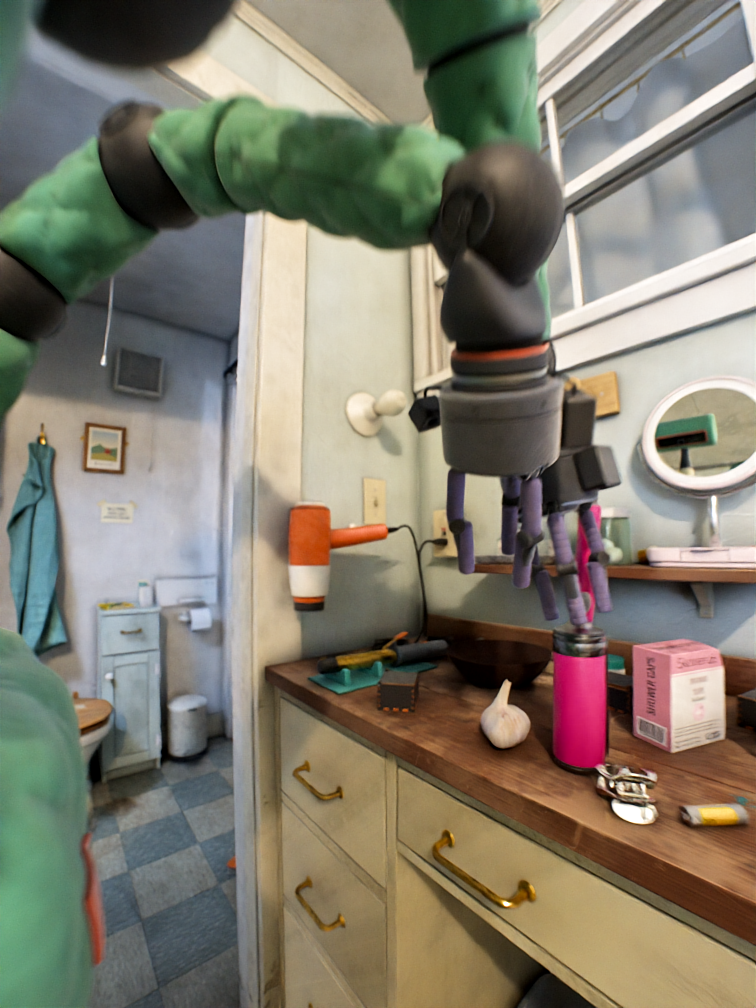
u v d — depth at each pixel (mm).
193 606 2198
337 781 608
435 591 1048
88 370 1927
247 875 778
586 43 760
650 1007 272
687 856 263
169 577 2117
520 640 835
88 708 1507
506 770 392
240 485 854
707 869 249
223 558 2305
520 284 240
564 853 334
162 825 1435
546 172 190
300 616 837
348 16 852
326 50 922
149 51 126
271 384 825
